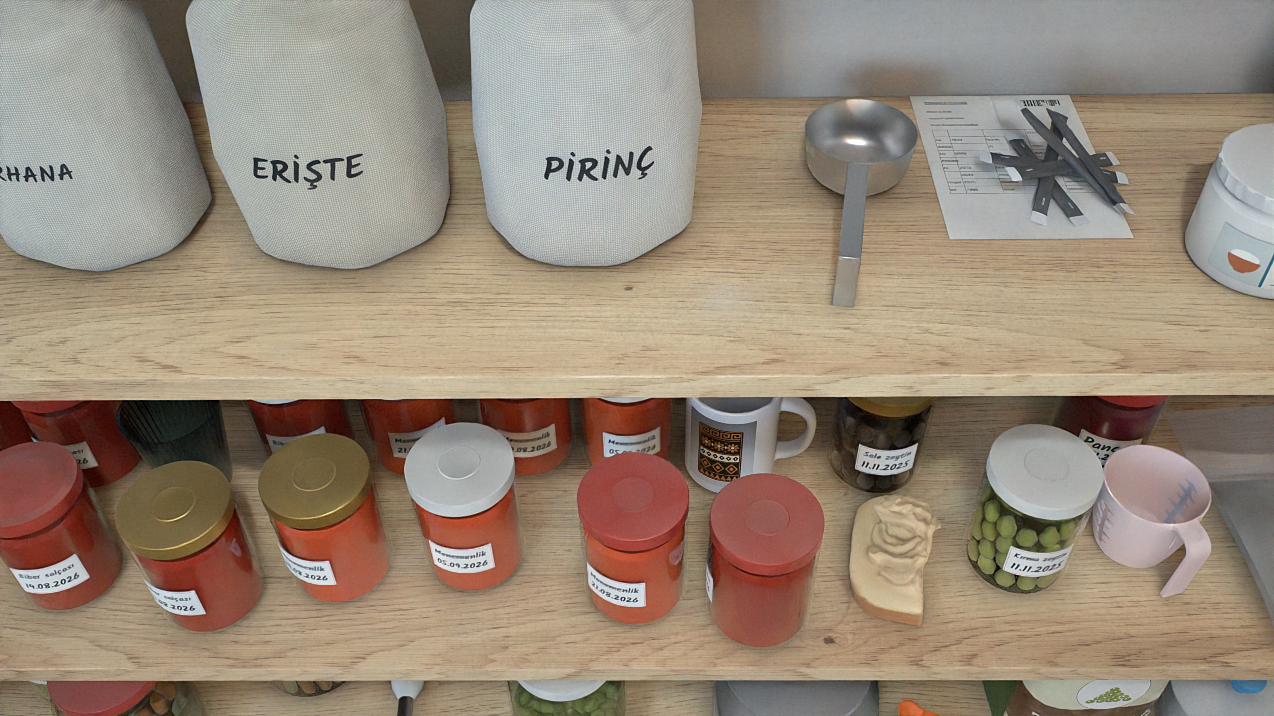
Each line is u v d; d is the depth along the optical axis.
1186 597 1.007
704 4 0.877
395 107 0.712
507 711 1.322
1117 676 0.969
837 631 0.989
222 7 0.676
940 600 1.009
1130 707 1.182
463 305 0.765
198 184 0.799
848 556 1.042
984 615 0.997
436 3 0.878
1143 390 0.723
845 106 0.855
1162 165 0.860
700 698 1.329
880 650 0.975
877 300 0.762
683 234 0.813
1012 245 0.799
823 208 0.831
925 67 0.913
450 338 0.744
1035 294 0.764
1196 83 0.921
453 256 0.801
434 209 0.783
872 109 0.854
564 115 0.688
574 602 1.013
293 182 0.718
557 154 0.706
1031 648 0.974
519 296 0.771
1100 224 0.812
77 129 0.705
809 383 0.721
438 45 0.903
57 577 0.973
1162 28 0.888
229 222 0.831
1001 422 1.151
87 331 0.754
